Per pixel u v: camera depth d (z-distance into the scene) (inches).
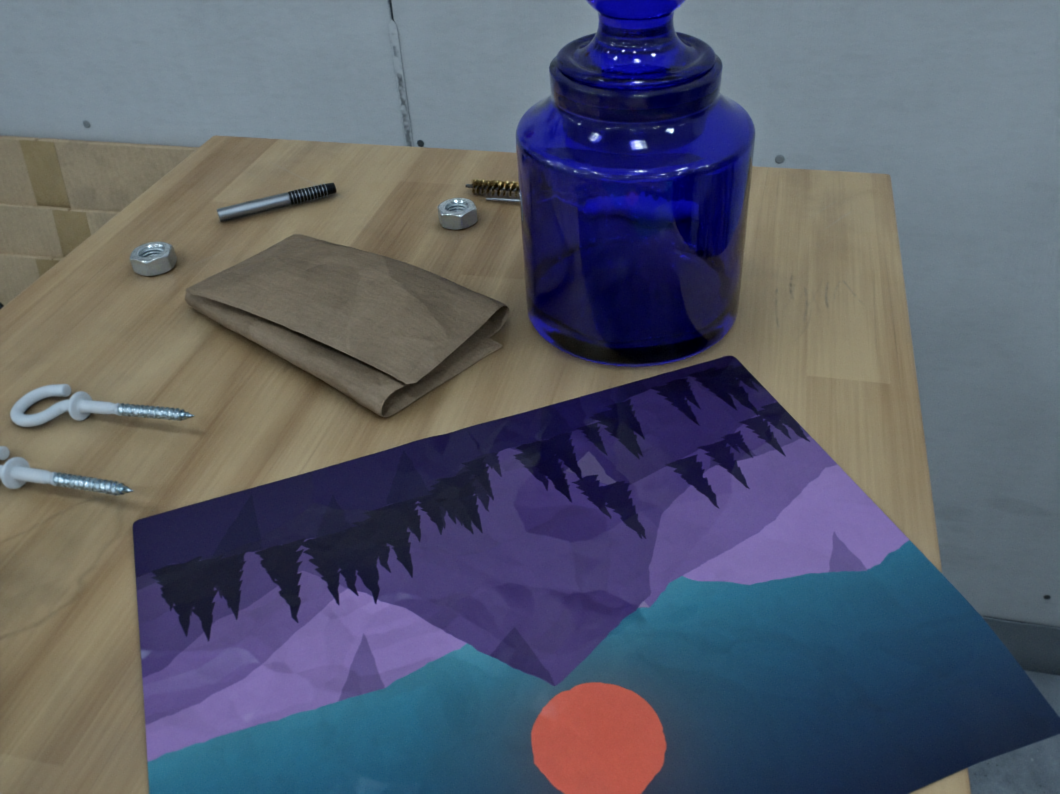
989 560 48.66
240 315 19.00
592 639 13.01
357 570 14.15
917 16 33.68
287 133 42.30
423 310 18.28
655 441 16.24
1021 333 40.39
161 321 19.90
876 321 18.87
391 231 22.64
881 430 16.27
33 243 47.63
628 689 12.37
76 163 45.24
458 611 13.47
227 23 39.68
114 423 17.25
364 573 14.10
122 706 12.51
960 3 33.12
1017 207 37.10
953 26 33.63
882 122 36.24
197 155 26.64
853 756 11.52
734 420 16.59
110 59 41.97
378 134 41.33
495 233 22.36
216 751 11.88
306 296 18.72
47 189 46.31
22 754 12.01
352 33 38.74
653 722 11.97
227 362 18.63
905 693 12.18
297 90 40.88
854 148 37.09
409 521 14.93
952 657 12.58
